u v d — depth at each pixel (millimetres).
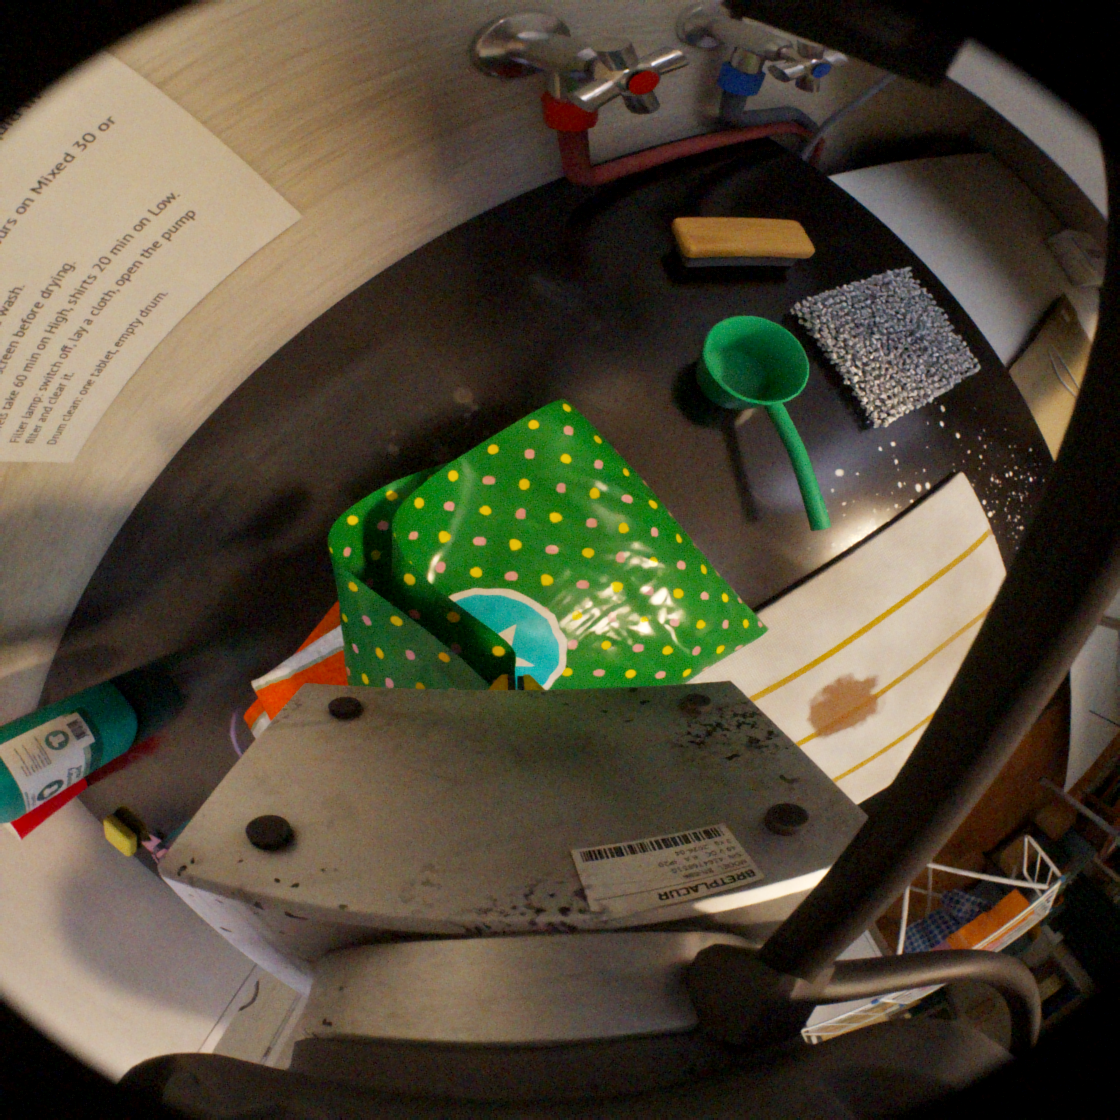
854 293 196
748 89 105
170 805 316
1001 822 1249
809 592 240
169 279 125
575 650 196
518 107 126
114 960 168
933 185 208
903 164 206
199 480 255
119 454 207
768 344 202
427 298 229
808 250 183
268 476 252
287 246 160
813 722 252
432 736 70
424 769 60
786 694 250
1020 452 216
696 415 233
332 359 238
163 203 81
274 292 189
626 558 198
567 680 200
